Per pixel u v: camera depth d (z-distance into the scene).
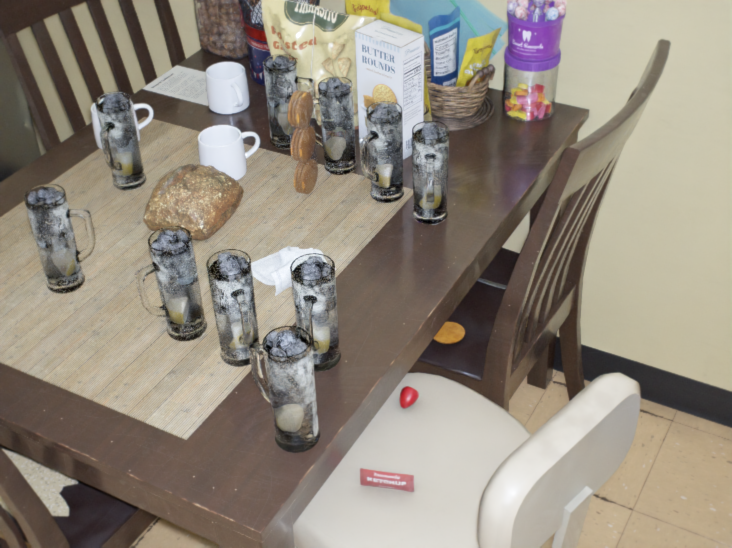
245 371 1.568
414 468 1.657
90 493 1.786
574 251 2.189
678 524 2.264
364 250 1.807
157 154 2.080
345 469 1.660
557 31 2.032
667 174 2.205
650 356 2.497
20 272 1.783
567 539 1.448
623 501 2.318
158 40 2.722
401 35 1.932
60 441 1.470
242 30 2.376
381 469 1.658
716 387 2.449
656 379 2.523
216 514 1.360
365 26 1.968
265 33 2.216
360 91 2.026
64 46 2.914
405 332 1.632
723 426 2.488
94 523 1.738
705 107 2.081
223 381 1.552
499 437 1.705
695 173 2.172
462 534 1.555
